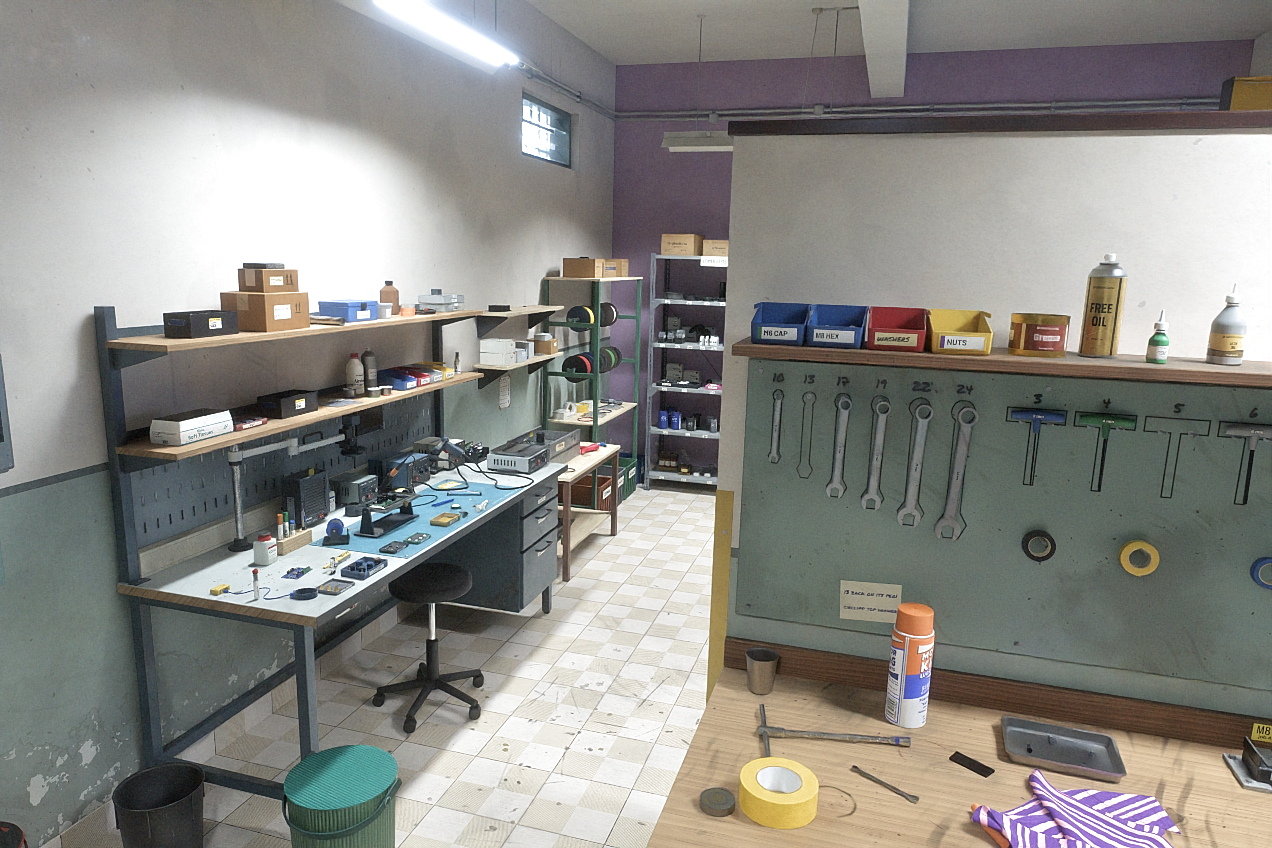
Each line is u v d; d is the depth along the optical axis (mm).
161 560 2755
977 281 1718
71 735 2557
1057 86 5914
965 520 1790
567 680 3748
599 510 5739
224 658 3146
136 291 2649
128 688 2743
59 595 2481
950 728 1757
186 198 2805
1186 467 1651
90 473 2546
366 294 3811
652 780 3045
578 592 4734
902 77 5565
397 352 4091
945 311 1703
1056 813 1461
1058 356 1555
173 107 2726
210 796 2892
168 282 2763
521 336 5459
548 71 5526
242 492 3134
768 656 1909
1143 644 1732
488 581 4012
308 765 2516
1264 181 1548
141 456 2567
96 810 2655
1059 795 1531
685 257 6431
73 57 2387
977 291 1722
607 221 6892
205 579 2700
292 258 3323
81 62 2411
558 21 5557
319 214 3456
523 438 5125
